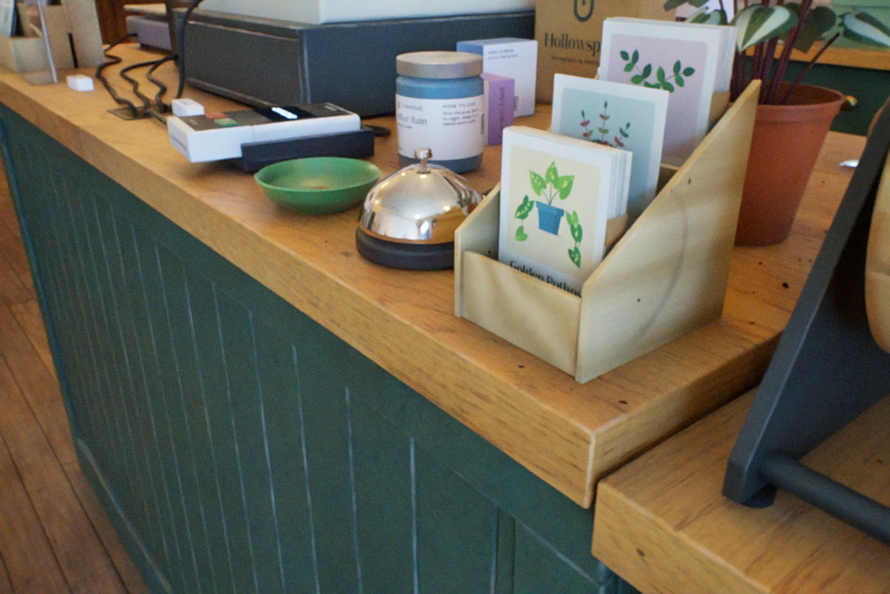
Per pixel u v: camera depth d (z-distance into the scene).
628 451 0.307
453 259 0.429
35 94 0.971
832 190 0.579
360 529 0.569
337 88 0.785
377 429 0.502
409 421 0.442
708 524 0.269
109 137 0.744
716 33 0.318
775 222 0.460
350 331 0.423
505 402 0.325
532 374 0.325
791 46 0.449
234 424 0.748
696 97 0.333
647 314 0.332
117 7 4.974
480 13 0.890
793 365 0.261
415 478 0.482
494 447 0.379
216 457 0.832
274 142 0.616
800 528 0.267
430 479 0.463
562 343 0.323
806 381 0.273
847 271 0.264
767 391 0.265
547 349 0.332
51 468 1.737
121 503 1.451
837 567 0.250
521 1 0.921
